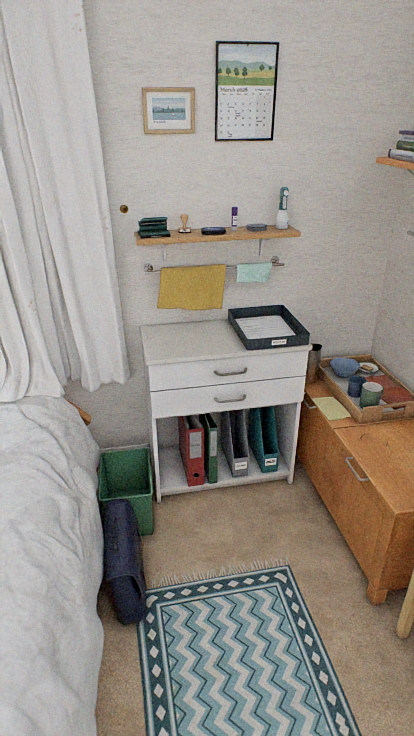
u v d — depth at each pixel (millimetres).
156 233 1854
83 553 1460
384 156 2005
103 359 2084
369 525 1739
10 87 1541
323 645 1636
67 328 2018
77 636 1234
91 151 1682
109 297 1921
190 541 2032
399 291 2165
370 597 1776
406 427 1946
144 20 1631
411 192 2011
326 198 2042
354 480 1823
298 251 2130
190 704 1472
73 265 1862
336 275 2222
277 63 1748
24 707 957
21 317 1894
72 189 1753
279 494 2275
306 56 1775
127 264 2012
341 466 1925
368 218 2120
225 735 1399
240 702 1476
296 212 2045
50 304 1933
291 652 1610
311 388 2217
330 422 1979
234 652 1610
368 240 2170
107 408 2323
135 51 1667
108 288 1902
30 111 1567
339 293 2269
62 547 1356
